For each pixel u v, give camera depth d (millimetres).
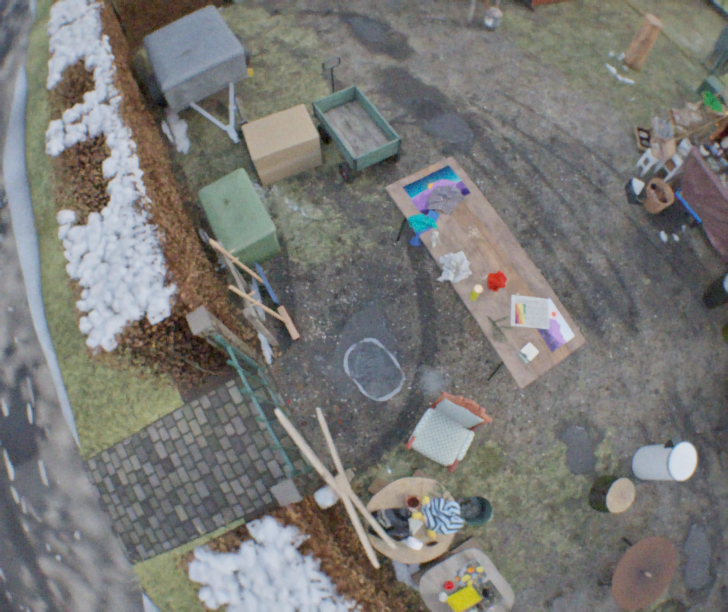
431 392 4000
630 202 4677
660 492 3654
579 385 4025
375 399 3974
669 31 6120
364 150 4436
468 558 2642
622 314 4260
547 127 5013
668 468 3122
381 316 4218
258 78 5204
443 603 2474
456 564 2629
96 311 2358
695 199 4357
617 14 6104
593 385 4025
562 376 4054
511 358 3336
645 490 3670
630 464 3764
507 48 5492
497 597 2536
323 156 4783
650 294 4339
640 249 4510
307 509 2630
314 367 4055
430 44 5452
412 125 4939
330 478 2059
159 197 3444
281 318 3872
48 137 2905
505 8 5859
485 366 4081
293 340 4131
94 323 2339
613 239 4537
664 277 4409
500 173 4756
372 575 3027
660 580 2950
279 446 2713
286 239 4454
